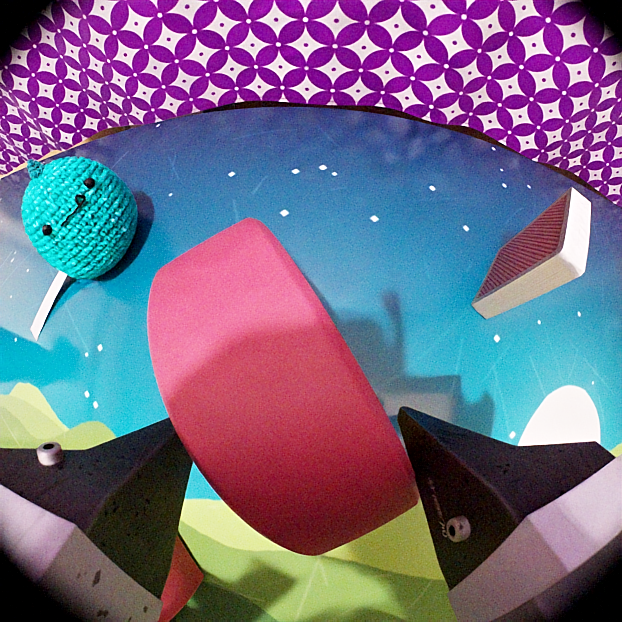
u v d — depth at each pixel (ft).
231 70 0.603
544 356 0.491
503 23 0.315
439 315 0.522
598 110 0.393
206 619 0.291
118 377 0.475
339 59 0.546
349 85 0.644
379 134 0.679
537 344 0.500
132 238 0.532
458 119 0.695
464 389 0.477
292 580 0.349
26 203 0.275
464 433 0.187
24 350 0.477
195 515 0.393
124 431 0.440
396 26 0.426
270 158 0.641
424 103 0.656
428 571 0.347
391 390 0.480
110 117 0.694
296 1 0.369
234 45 0.511
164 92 0.615
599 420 0.427
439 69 0.514
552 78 0.387
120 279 0.542
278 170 0.627
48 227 0.306
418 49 0.480
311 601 0.328
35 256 0.572
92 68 0.448
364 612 0.314
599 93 0.336
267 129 0.682
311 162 0.636
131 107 0.645
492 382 0.479
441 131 0.702
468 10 0.310
